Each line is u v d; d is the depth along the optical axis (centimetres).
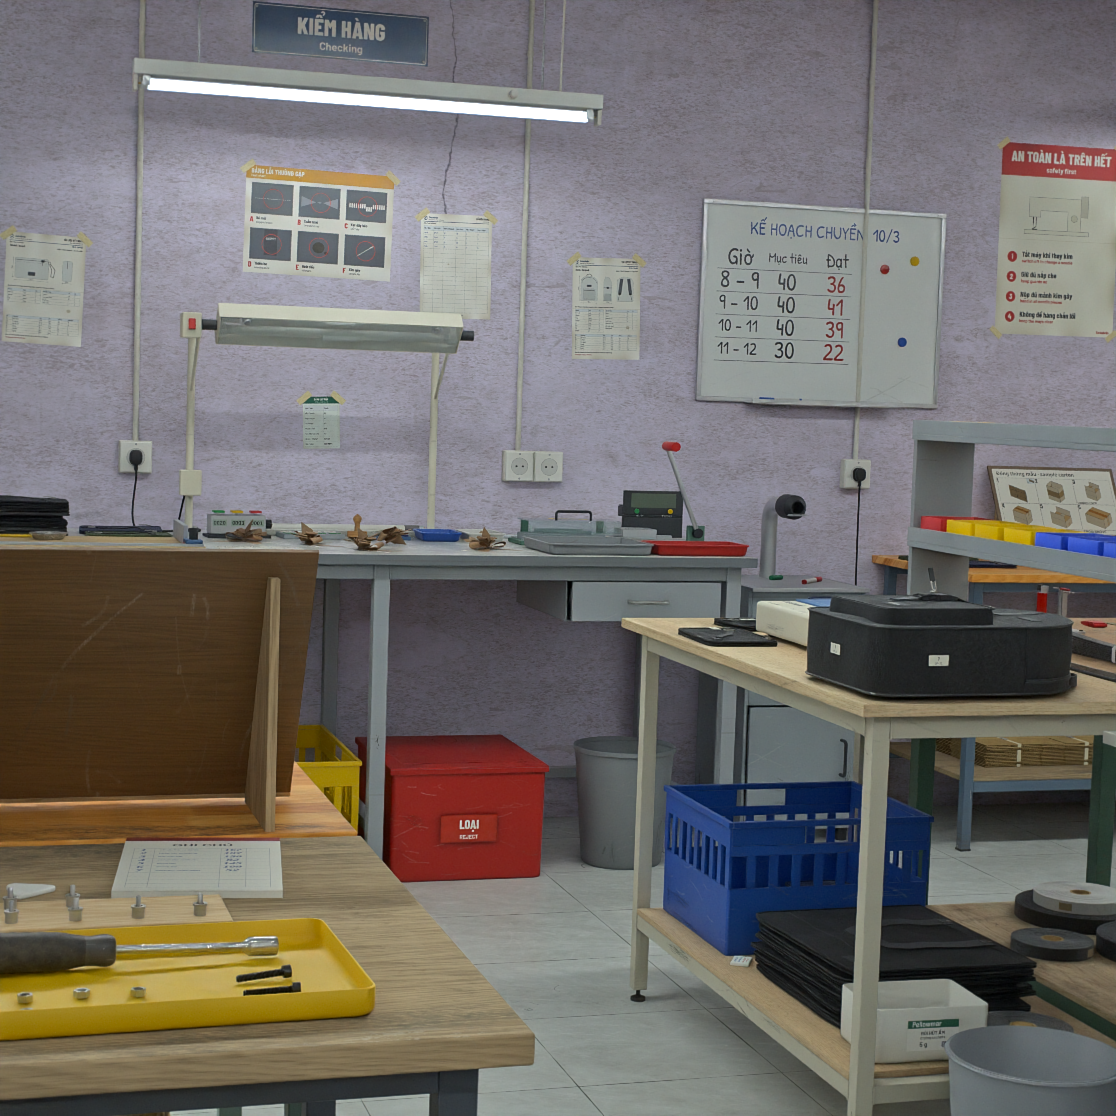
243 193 559.6
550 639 596.4
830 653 323.4
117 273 551.7
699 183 597.5
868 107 610.9
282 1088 141.0
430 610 585.1
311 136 563.6
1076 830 607.5
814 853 385.9
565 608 521.0
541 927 475.2
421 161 573.1
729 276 601.9
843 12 606.0
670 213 595.8
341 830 205.3
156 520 560.4
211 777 215.5
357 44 564.9
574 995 421.7
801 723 572.3
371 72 566.9
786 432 612.3
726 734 532.3
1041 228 631.1
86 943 151.4
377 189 570.1
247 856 189.4
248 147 558.9
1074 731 320.5
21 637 200.2
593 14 583.9
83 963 151.3
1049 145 629.4
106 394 553.6
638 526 566.3
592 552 517.5
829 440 616.6
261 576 203.0
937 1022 323.9
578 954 453.1
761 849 382.6
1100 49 631.7
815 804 424.2
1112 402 643.7
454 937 463.8
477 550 521.1
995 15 620.4
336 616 568.7
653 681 413.5
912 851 434.7
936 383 623.8
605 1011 411.4
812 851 385.7
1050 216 631.6
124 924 161.5
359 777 551.9
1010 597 639.1
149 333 555.5
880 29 609.9
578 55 583.6
